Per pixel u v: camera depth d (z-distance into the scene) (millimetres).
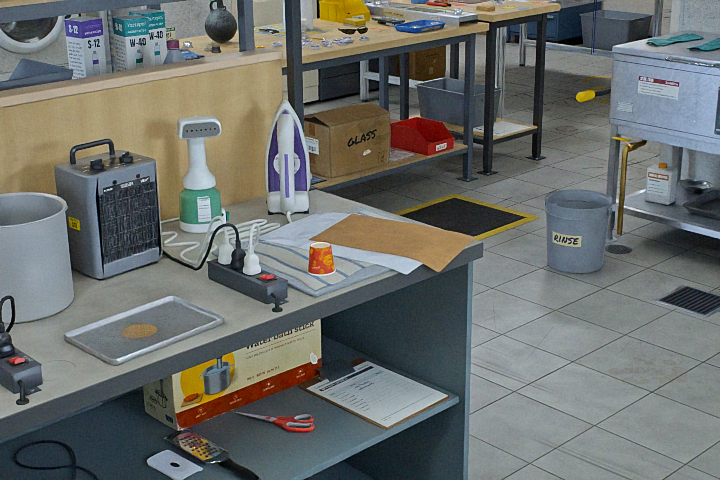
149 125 2655
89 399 1926
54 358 2024
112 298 2288
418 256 2470
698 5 5322
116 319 2175
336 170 5535
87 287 2346
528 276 4809
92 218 2321
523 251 5101
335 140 5479
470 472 3327
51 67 2727
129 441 2556
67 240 2232
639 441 3487
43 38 6387
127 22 2920
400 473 2990
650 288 4667
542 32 6314
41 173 2489
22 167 2453
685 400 3737
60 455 2500
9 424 1828
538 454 3420
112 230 2360
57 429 2612
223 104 2791
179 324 2154
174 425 2599
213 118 2569
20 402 1859
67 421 2647
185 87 2700
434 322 2748
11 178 2442
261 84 2859
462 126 6508
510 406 3711
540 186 6050
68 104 2494
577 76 8826
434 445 2860
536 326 4316
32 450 2522
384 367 2893
